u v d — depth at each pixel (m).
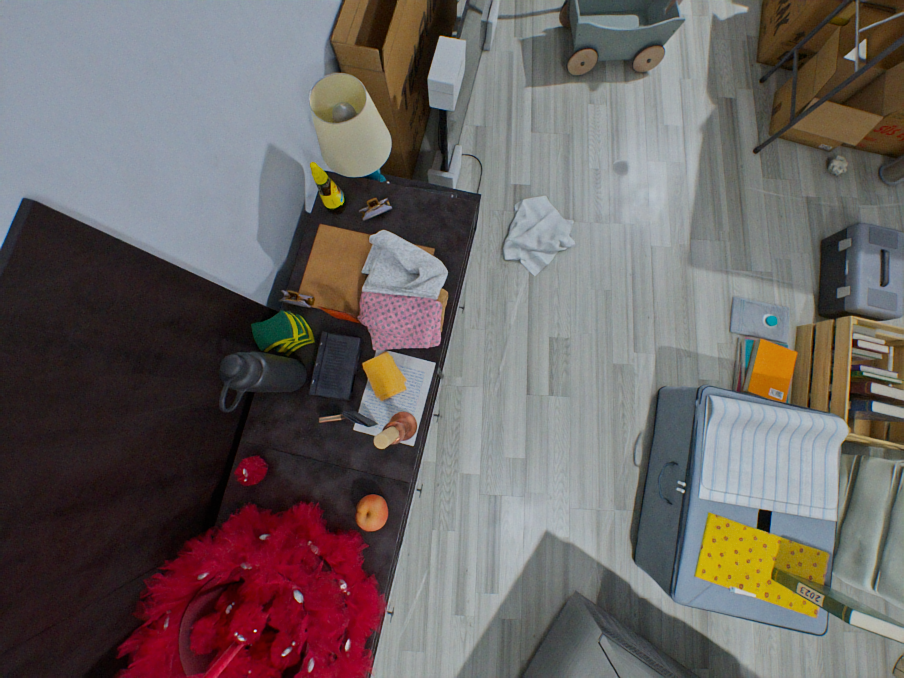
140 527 0.726
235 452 1.008
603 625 1.218
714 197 1.715
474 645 1.422
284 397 0.942
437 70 1.090
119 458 0.645
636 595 1.449
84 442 0.574
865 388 1.325
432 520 1.495
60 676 0.611
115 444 0.631
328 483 0.909
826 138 1.689
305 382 0.948
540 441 1.543
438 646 1.422
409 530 1.490
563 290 1.645
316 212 1.021
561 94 1.802
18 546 0.506
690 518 1.214
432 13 1.430
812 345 1.529
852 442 1.517
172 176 0.649
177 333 0.716
